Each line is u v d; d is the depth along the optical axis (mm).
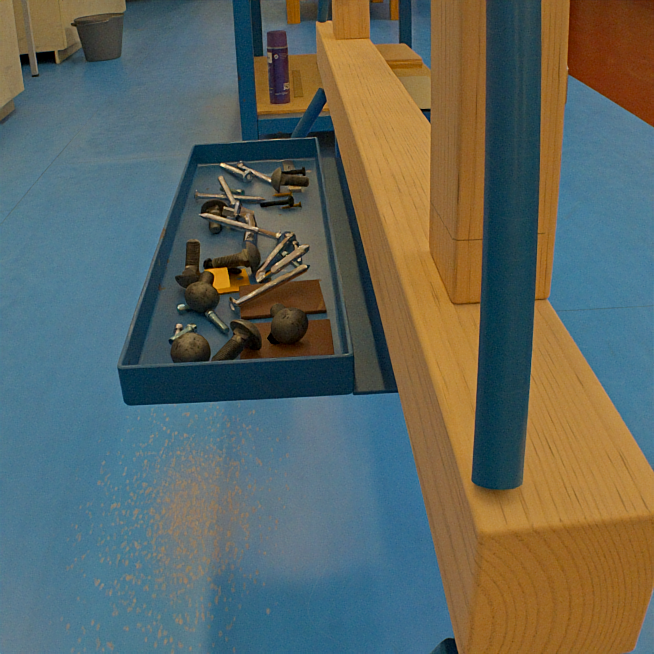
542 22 329
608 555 262
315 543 1029
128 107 3321
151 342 684
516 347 252
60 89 3808
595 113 2976
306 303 727
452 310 387
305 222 916
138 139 2837
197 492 1128
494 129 244
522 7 234
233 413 1300
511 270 248
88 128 3038
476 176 361
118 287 1739
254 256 779
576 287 1654
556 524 254
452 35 343
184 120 3050
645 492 263
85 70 4246
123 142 2813
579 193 2166
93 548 1028
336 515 1076
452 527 301
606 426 298
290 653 870
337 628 900
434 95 399
